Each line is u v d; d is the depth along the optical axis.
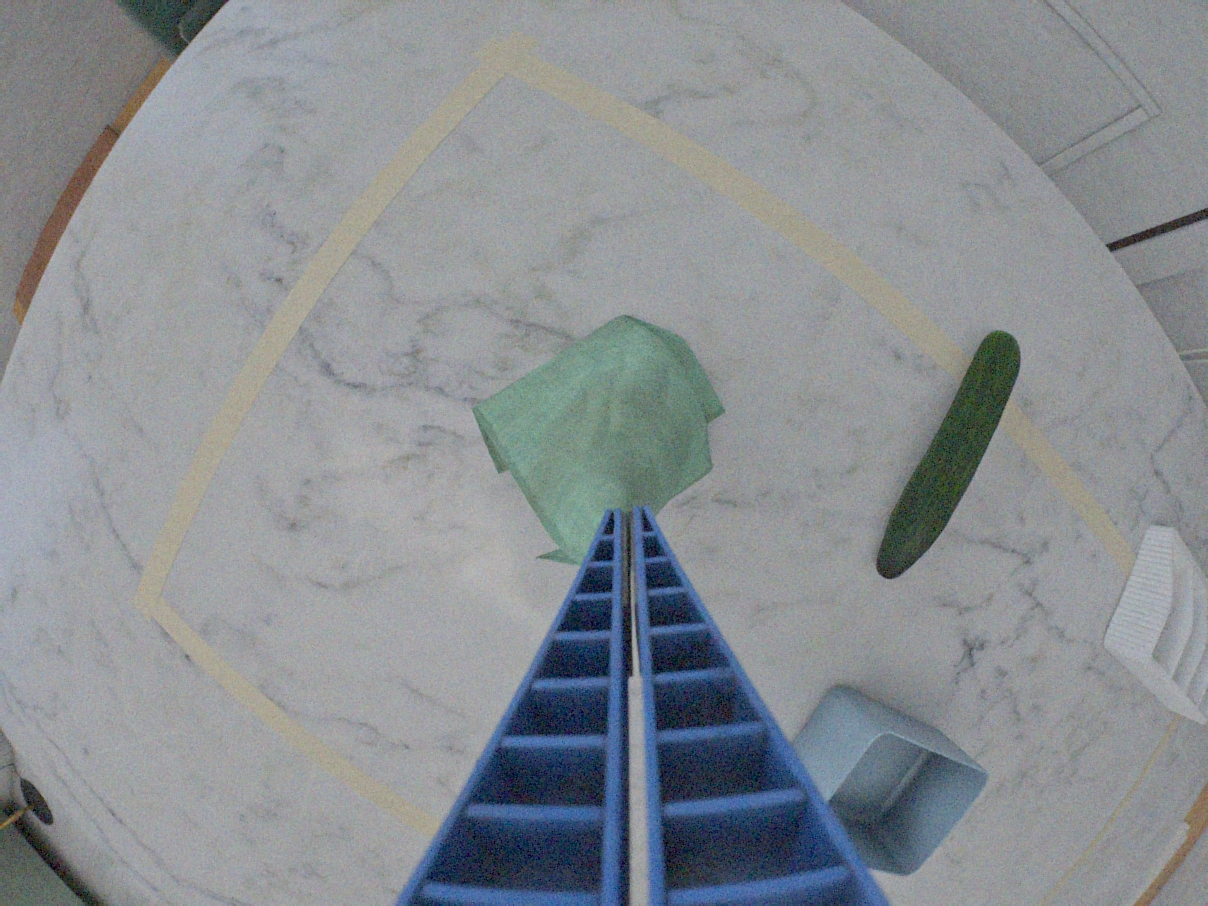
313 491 0.336
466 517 0.337
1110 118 0.415
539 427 0.274
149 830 0.345
